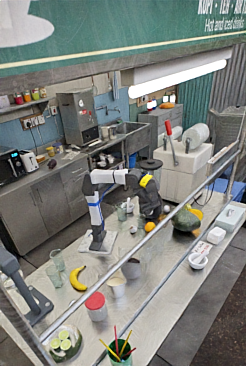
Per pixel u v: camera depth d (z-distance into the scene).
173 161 1.510
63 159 2.708
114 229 1.539
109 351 0.853
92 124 2.957
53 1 0.308
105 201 3.559
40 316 1.058
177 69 0.647
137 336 0.985
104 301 0.971
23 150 2.541
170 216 0.986
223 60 0.874
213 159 1.320
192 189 1.561
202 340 1.750
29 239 2.597
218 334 1.772
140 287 1.141
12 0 0.274
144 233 1.470
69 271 1.283
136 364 0.898
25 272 2.541
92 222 1.314
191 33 0.566
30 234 2.582
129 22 0.414
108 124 3.664
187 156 1.430
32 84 0.327
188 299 1.098
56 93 2.755
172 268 1.216
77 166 2.740
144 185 1.048
